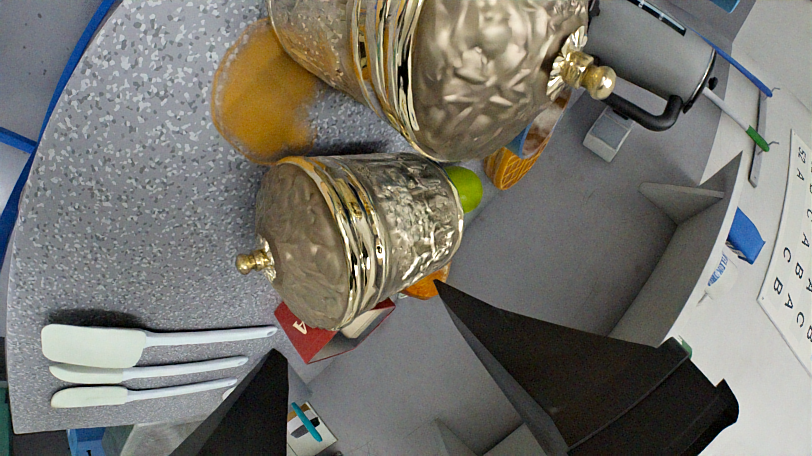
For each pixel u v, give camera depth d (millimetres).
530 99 76
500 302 526
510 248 555
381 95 77
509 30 56
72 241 82
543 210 558
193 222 147
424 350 538
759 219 348
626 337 359
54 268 74
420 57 58
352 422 523
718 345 324
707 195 324
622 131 495
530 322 57
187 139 116
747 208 372
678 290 297
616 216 502
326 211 121
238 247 189
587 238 510
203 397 280
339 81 100
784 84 341
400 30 54
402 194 157
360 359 569
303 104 155
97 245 98
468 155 100
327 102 167
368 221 133
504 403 455
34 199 54
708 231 297
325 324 138
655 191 449
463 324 71
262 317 270
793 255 264
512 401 65
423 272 185
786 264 272
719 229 264
